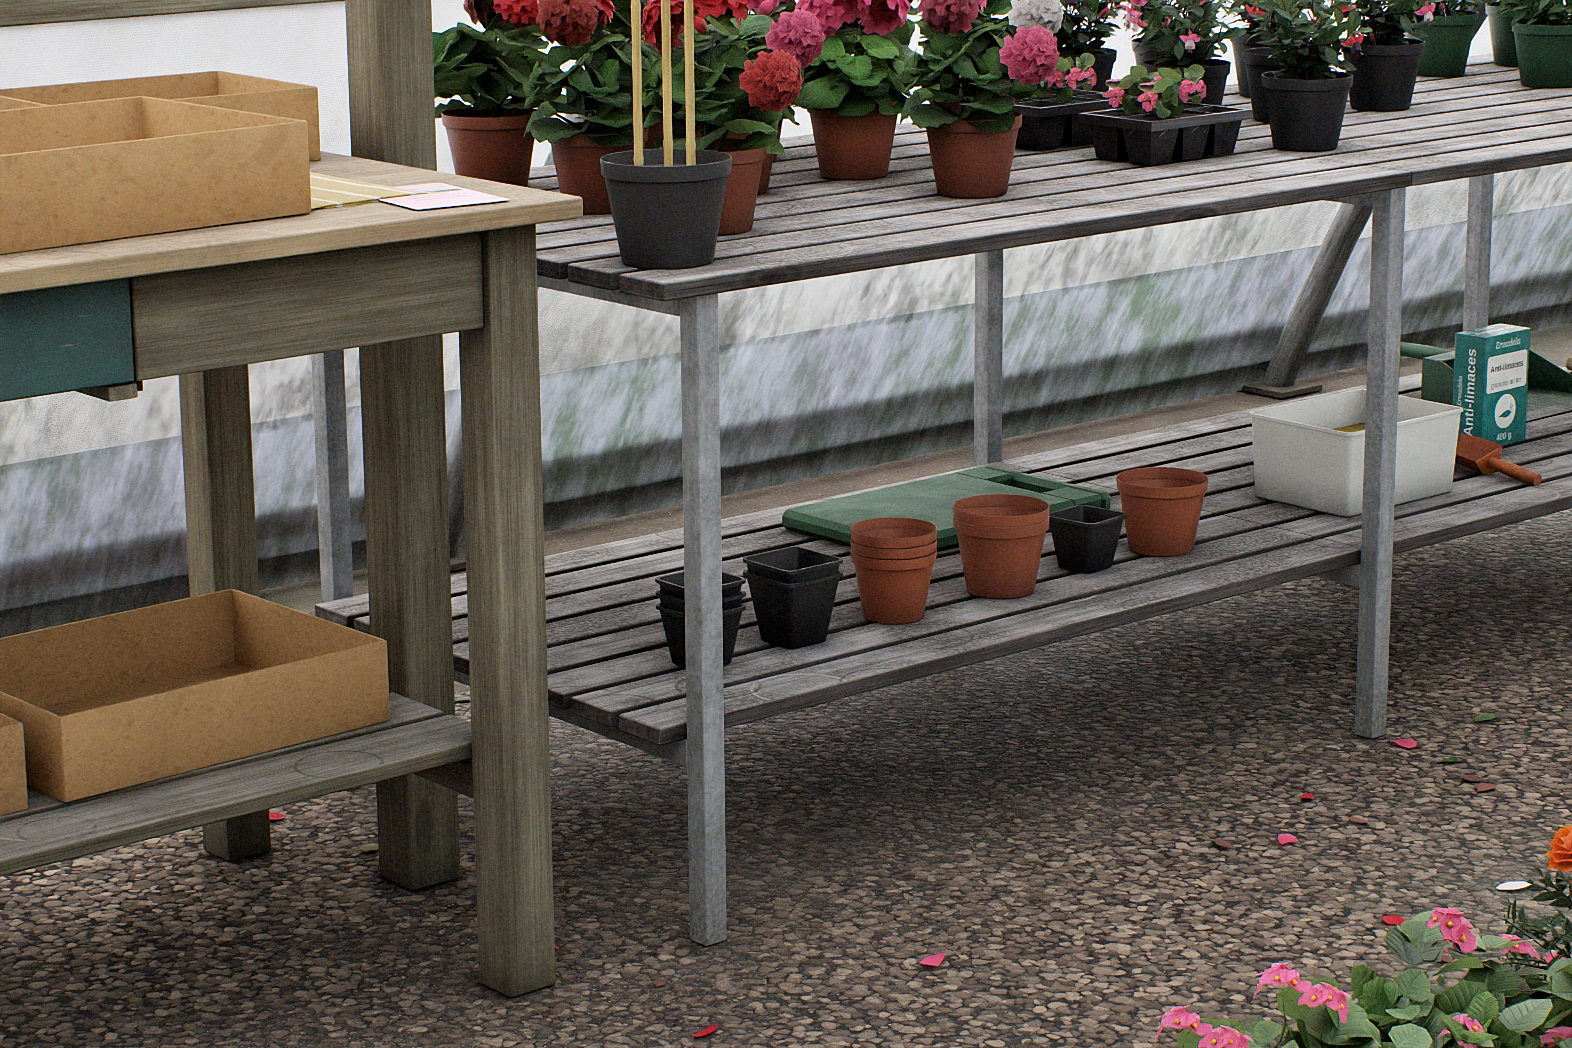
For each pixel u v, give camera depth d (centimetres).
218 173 317.6
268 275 319.4
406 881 386.0
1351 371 676.0
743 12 367.4
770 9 398.0
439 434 376.4
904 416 592.9
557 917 377.6
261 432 495.1
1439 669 470.0
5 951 368.7
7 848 321.1
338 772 342.9
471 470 343.2
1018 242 377.0
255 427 493.6
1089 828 405.6
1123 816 409.8
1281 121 437.8
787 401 569.5
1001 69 395.6
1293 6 434.8
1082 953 365.5
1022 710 452.7
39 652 363.4
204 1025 347.7
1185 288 622.9
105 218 310.2
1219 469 481.4
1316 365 668.6
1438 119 469.7
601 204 389.7
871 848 399.2
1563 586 512.7
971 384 599.8
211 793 336.7
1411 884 385.7
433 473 376.8
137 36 422.3
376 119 365.0
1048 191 405.3
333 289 324.4
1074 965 362.1
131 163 311.0
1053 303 599.6
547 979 356.5
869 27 416.9
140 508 489.6
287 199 323.4
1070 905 379.9
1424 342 689.4
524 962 354.0
